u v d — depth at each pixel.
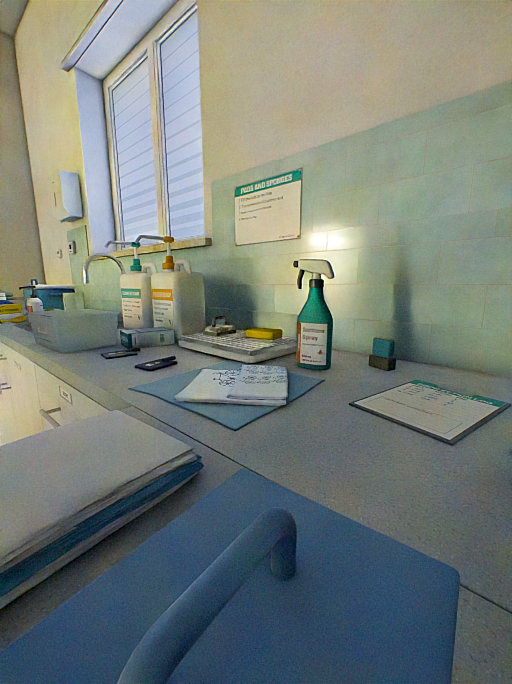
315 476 0.319
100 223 2.057
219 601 0.087
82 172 1.965
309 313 0.694
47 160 2.355
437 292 0.728
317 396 0.545
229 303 1.213
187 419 0.453
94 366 0.745
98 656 0.099
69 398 0.738
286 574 0.124
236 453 0.362
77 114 1.893
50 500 0.236
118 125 1.956
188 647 0.078
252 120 1.021
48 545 0.208
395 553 0.137
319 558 0.134
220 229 1.187
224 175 1.142
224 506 0.166
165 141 1.652
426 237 0.726
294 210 0.952
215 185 1.171
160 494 0.276
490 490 0.297
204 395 0.519
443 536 0.243
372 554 0.136
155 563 0.132
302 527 0.151
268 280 1.065
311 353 0.705
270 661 0.098
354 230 0.839
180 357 0.835
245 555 0.099
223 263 1.204
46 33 2.029
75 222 2.161
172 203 1.695
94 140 1.968
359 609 0.113
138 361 0.793
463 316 0.700
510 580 0.207
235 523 0.154
